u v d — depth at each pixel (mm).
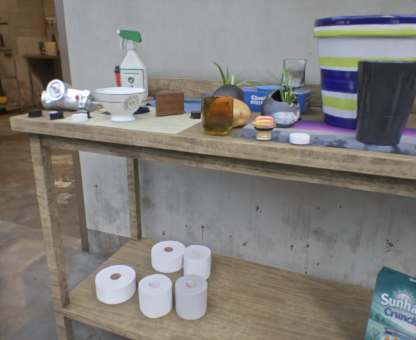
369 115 750
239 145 797
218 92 1037
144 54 1499
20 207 2510
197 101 1308
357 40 808
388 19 763
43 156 1092
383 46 794
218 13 1337
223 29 1347
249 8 1291
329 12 1201
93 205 1857
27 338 1393
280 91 900
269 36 1293
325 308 1275
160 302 1207
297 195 1428
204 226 1638
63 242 2069
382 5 1140
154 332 1161
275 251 1538
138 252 1606
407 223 1303
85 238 1950
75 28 1587
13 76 5708
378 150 726
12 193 2744
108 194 1798
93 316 1228
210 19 1354
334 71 876
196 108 1214
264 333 1162
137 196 1646
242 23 1315
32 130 1018
